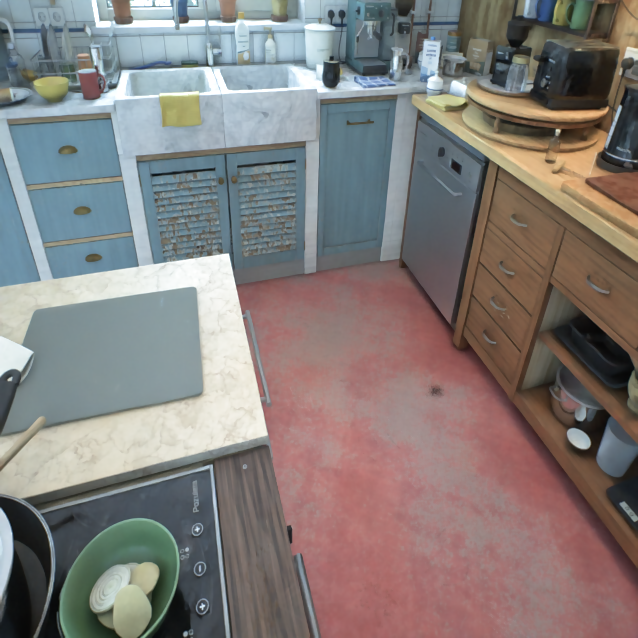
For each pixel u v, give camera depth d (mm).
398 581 1493
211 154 2302
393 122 2527
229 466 778
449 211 2237
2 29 2279
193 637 590
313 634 787
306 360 2249
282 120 2302
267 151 2384
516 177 1723
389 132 2547
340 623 1397
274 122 2294
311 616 806
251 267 2686
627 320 1385
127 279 1146
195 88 2559
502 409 2052
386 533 1611
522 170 1686
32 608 581
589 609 1447
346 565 1526
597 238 1455
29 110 1948
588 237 1488
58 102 2029
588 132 1860
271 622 604
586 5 1959
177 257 2506
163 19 2623
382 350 2320
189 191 2359
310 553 1551
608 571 1537
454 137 2132
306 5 2655
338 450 1864
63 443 780
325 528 1618
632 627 1413
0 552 527
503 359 1987
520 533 1626
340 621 1401
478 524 1646
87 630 572
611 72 1755
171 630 595
